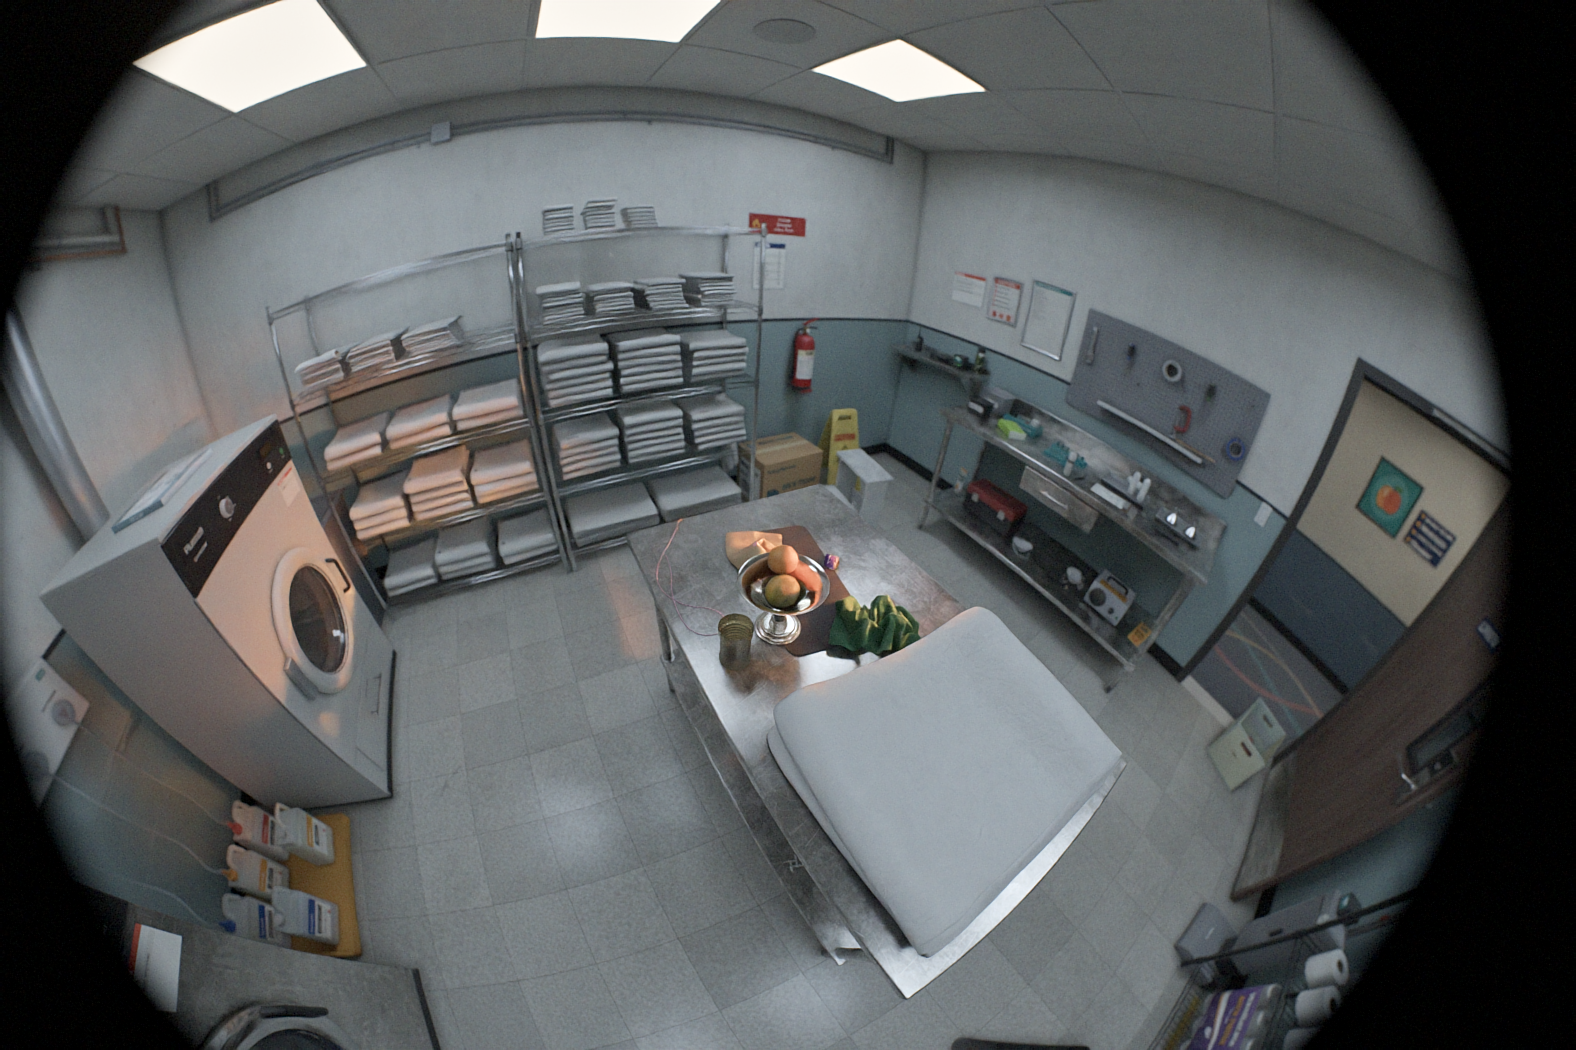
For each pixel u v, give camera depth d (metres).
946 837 0.581
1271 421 1.027
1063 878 1.019
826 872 0.592
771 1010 0.772
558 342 2.020
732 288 2.052
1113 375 1.845
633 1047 0.620
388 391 1.773
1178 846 0.929
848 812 0.618
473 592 2.254
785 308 2.688
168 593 0.423
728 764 1.343
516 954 0.827
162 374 0.695
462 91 1.049
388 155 1.106
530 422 1.877
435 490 1.844
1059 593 2.040
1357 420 0.946
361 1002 0.338
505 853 1.146
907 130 1.970
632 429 2.252
